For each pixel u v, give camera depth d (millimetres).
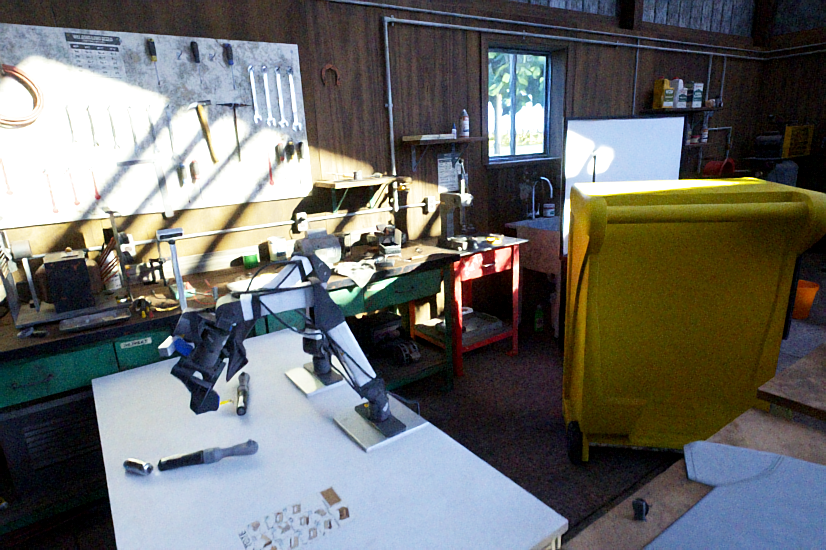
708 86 5387
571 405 2661
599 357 2164
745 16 5985
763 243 1914
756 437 1217
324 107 3014
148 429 1493
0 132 2177
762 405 2078
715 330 2048
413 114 3383
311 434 1421
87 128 2349
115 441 1439
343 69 3035
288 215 3018
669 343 2103
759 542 906
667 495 1039
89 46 2292
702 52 5186
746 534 925
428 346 3847
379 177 3118
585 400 2238
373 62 3139
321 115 3013
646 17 4915
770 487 1041
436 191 3623
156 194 2568
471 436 2652
